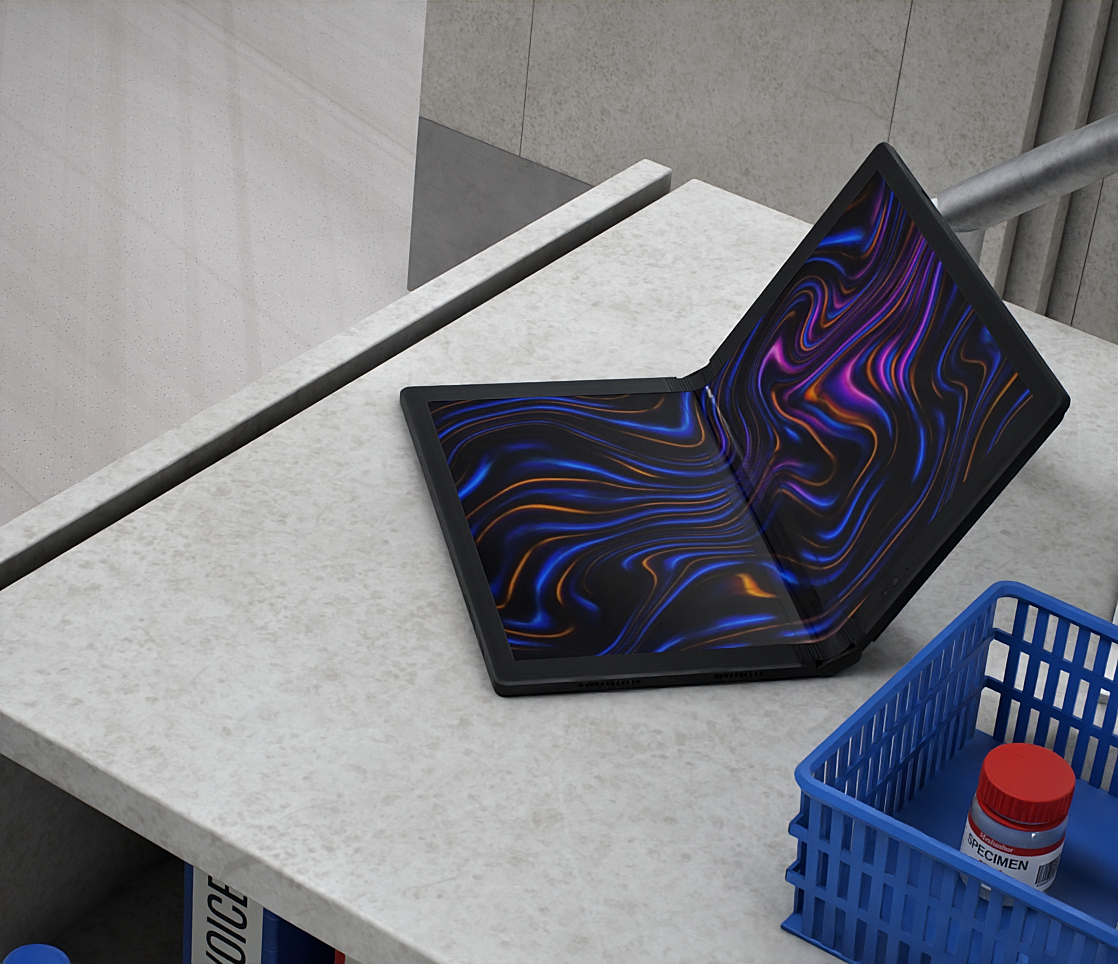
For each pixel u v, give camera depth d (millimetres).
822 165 3289
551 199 3564
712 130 3365
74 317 3670
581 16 3412
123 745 1270
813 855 1169
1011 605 1432
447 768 1277
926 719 1269
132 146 4112
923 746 1274
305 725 1294
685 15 3317
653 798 1272
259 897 1226
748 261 1729
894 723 1235
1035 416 1307
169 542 1411
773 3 3234
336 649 1347
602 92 3442
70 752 1266
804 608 1395
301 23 4549
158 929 1530
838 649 1362
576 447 1507
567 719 1316
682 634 1367
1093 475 1549
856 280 1484
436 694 1324
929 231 1444
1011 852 1203
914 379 1403
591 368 1599
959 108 3142
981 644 1294
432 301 1649
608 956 1179
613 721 1318
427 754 1284
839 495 1417
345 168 4114
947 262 1419
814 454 1451
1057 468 1552
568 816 1255
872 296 1465
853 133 3243
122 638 1339
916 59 3149
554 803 1262
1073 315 3281
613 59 3410
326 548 1419
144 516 1429
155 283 3768
